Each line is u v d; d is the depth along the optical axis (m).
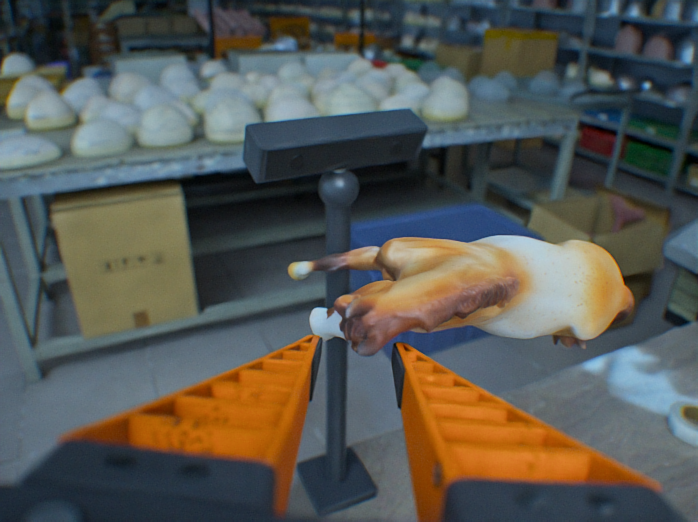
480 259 0.214
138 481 0.074
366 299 0.167
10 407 1.605
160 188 1.700
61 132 1.818
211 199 2.964
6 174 1.411
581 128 4.646
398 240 0.234
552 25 5.000
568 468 0.097
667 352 0.692
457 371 1.849
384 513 0.467
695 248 0.952
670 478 0.501
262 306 2.004
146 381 1.753
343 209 0.358
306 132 0.321
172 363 1.845
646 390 0.622
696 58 3.344
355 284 2.030
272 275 2.440
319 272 2.478
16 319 1.602
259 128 0.313
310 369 0.150
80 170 1.510
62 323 2.038
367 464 0.518
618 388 0.626
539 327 0.241
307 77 2.525
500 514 0.074
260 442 0.097
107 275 1.677
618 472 0.090
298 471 0.499
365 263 0.258
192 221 2.981
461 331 1.950
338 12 7.963
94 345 1.762
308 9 9.269
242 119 1.700
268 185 3.556
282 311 2.170
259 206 3.209
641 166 3.903
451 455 0.097
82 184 1.529
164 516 0.060
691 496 0.480
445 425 0.110
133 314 1.773
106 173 1.548
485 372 1.847
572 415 0.584
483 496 0.078
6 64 2.419
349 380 1.794
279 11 10.230
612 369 0.659
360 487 0.479
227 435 0.097
